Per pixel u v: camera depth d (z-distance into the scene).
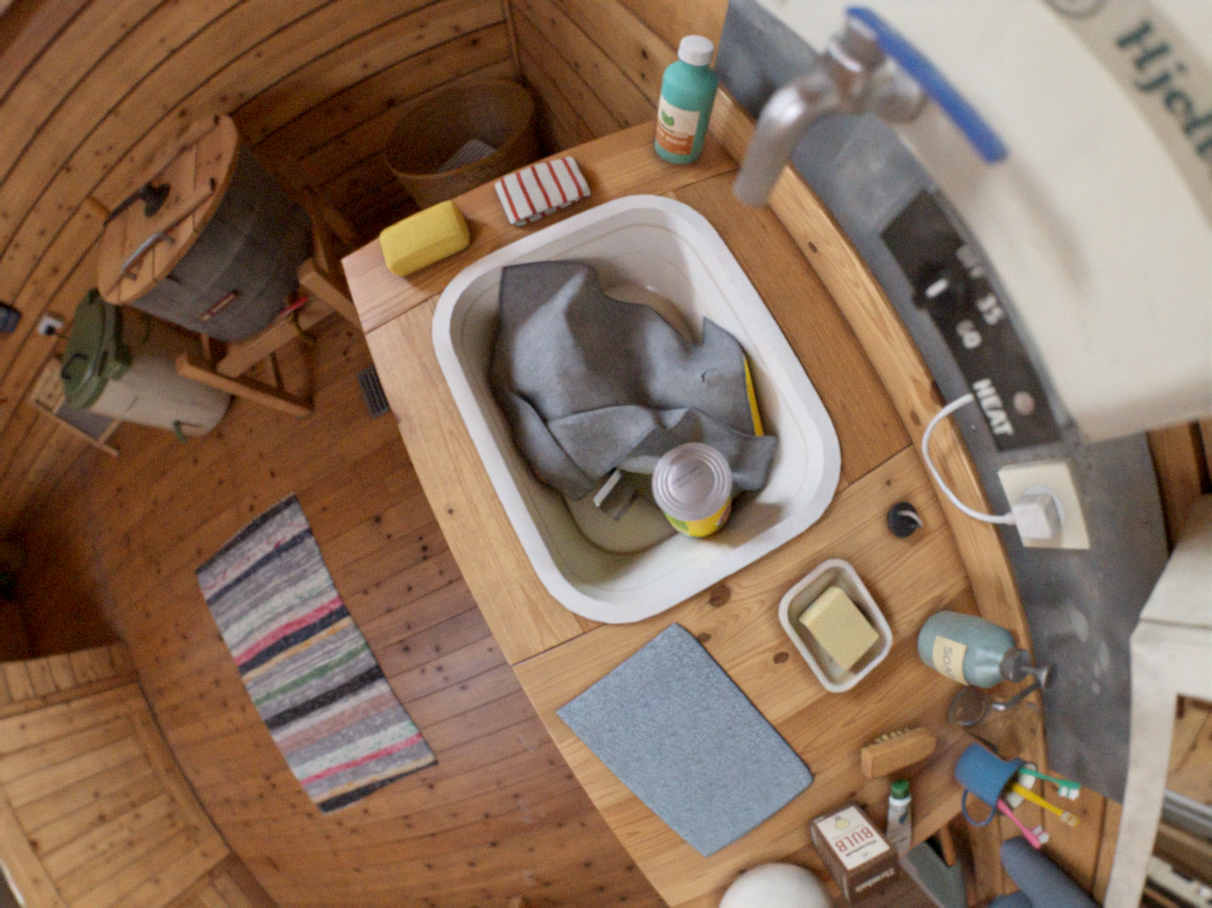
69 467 1.294
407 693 1.198
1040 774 0.266
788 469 0.492
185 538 1.259
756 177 0.164
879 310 0.404
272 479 1.291
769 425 0.517
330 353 1.349
